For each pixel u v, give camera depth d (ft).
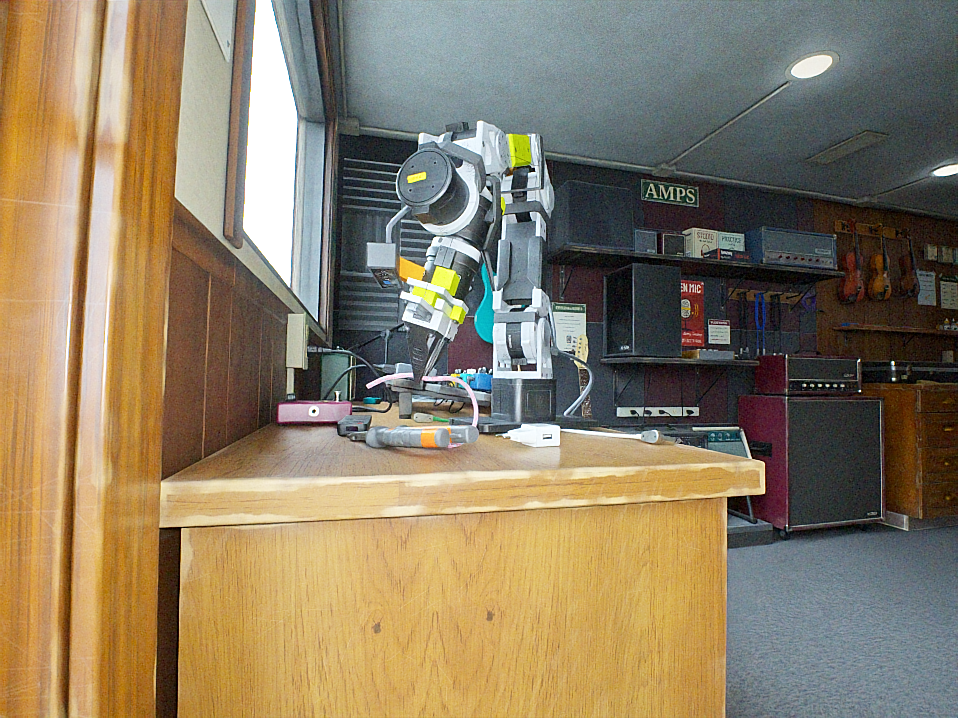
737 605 5.969
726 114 7.413
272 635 1.219
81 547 0.725
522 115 7.591
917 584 6.542
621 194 8.505
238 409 1.916
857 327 10.331
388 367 3.860
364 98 7.172
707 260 8.741
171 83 0.947
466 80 6.703
